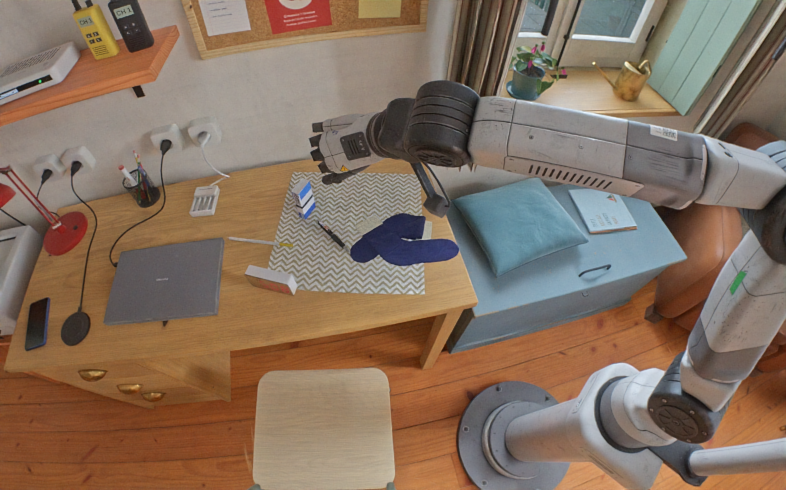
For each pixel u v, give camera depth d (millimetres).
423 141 327
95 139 859
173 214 957
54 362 677
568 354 1444
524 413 1179
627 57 1375
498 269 1072
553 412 838
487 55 726
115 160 938
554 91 1262
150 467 1127
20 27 555
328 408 918
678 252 1189
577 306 1363
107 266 847
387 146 382
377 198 994
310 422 894
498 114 315
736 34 892
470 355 1453
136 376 874
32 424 1151
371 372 982
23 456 1062
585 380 1371
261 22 732
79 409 1225
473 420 1251
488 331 1322
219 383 1246
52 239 872
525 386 1324
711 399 372
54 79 541
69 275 824
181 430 1227
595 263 1162
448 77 798
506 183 1472
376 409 920
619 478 560
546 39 1256
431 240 910
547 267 1153
